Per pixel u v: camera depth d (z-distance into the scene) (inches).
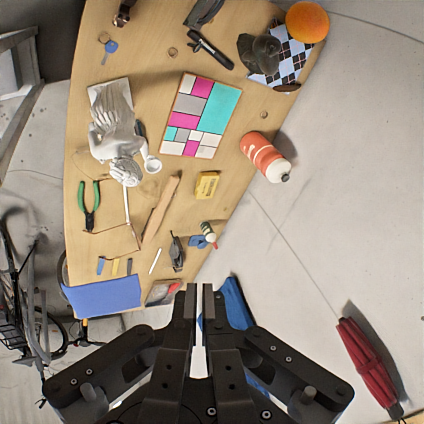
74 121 18.05
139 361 4.27
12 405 65.35
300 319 25.47
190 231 35.26
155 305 46.85
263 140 24.82
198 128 23.36
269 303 29.83
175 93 19.92
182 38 16.47
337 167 21.52
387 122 16.67
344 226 21.13
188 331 4.38
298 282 25.95
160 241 34.27
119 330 111.20
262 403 2.93
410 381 13.97
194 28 14.67
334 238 22.09
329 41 20.16
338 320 19.46
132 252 31.61
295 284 26.31
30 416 65.89
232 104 22.68
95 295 37.82
